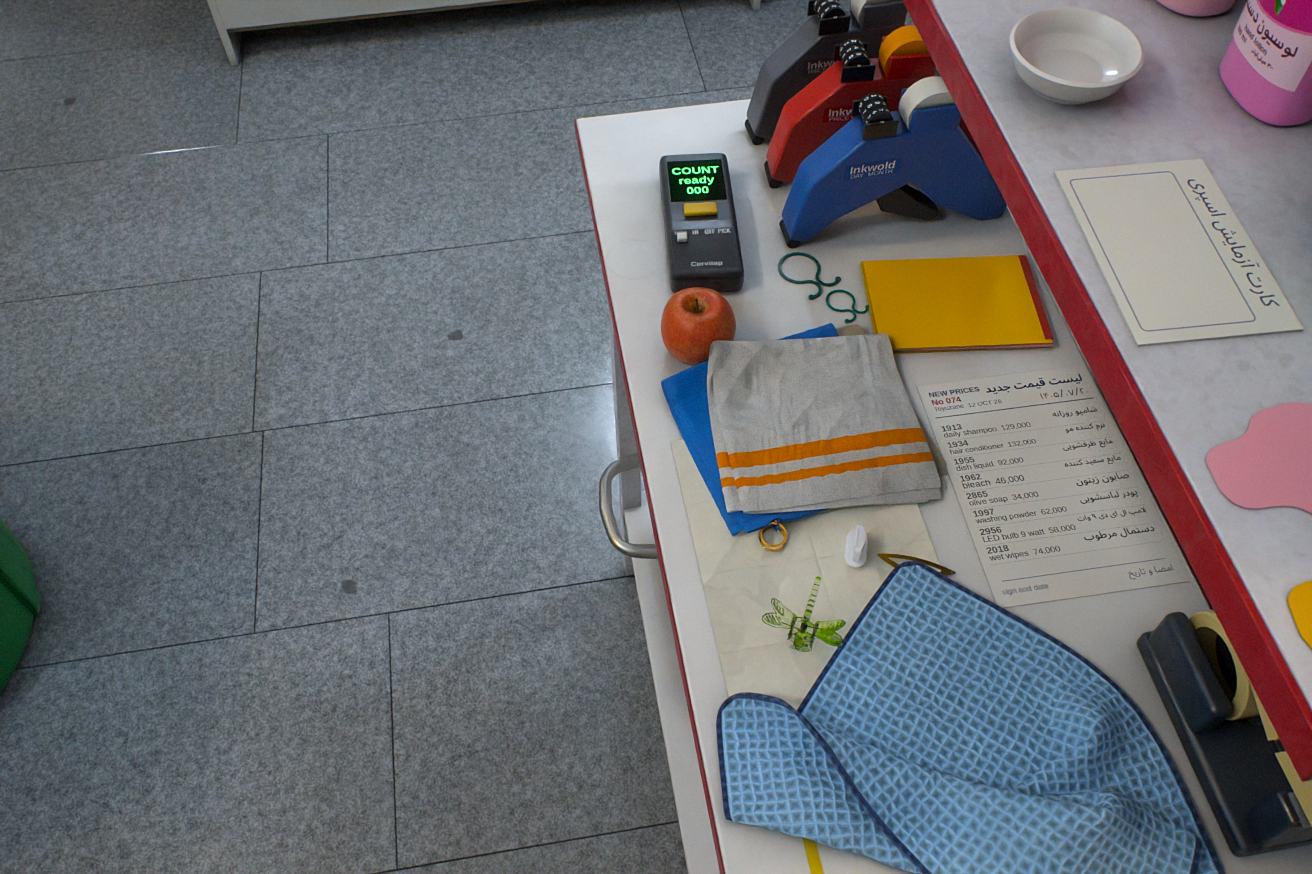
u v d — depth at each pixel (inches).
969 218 41.35
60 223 92.52
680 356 36.45
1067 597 32.20
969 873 27.16
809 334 37.29
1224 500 18.31
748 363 36.29
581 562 73.54
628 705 67.77
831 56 41.06
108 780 65.32
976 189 39.80
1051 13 24.72
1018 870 26.89
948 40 25.58
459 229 91.76
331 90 102.42
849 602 32.14
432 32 107.47
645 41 106.39
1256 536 17.91
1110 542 33.25
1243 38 23.54
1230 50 24.11
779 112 42.59
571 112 100.35
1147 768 29.16
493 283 88.21
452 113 100.39
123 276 88.95
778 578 32.61
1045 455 35.10
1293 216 22.15
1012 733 29.73
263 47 106.27
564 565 73.42
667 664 59.96
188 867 62.43
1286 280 21.15
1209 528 18.00
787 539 33.38
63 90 102.72
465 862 62.48
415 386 82.23
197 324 85.92
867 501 33.70
